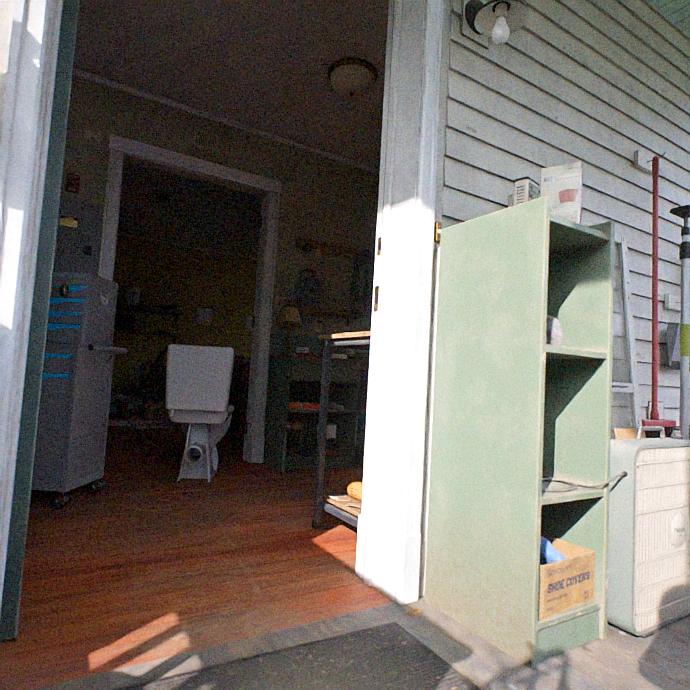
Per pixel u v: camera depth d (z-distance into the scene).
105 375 2.497
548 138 1.922
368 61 2.845
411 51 1.648
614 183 2.168
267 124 3.636
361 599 1.485
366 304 4.186
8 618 1.144
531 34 1.897
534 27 1.897
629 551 1.336
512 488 1.259
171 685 1.024
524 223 1.298
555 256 1.550
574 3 2.043
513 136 1.819
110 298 2.519
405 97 1.654
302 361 3.397
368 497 1.619
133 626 1.258
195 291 7.347
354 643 1.226
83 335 2.312
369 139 3.775
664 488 1.436
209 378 2.818
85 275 2.332
